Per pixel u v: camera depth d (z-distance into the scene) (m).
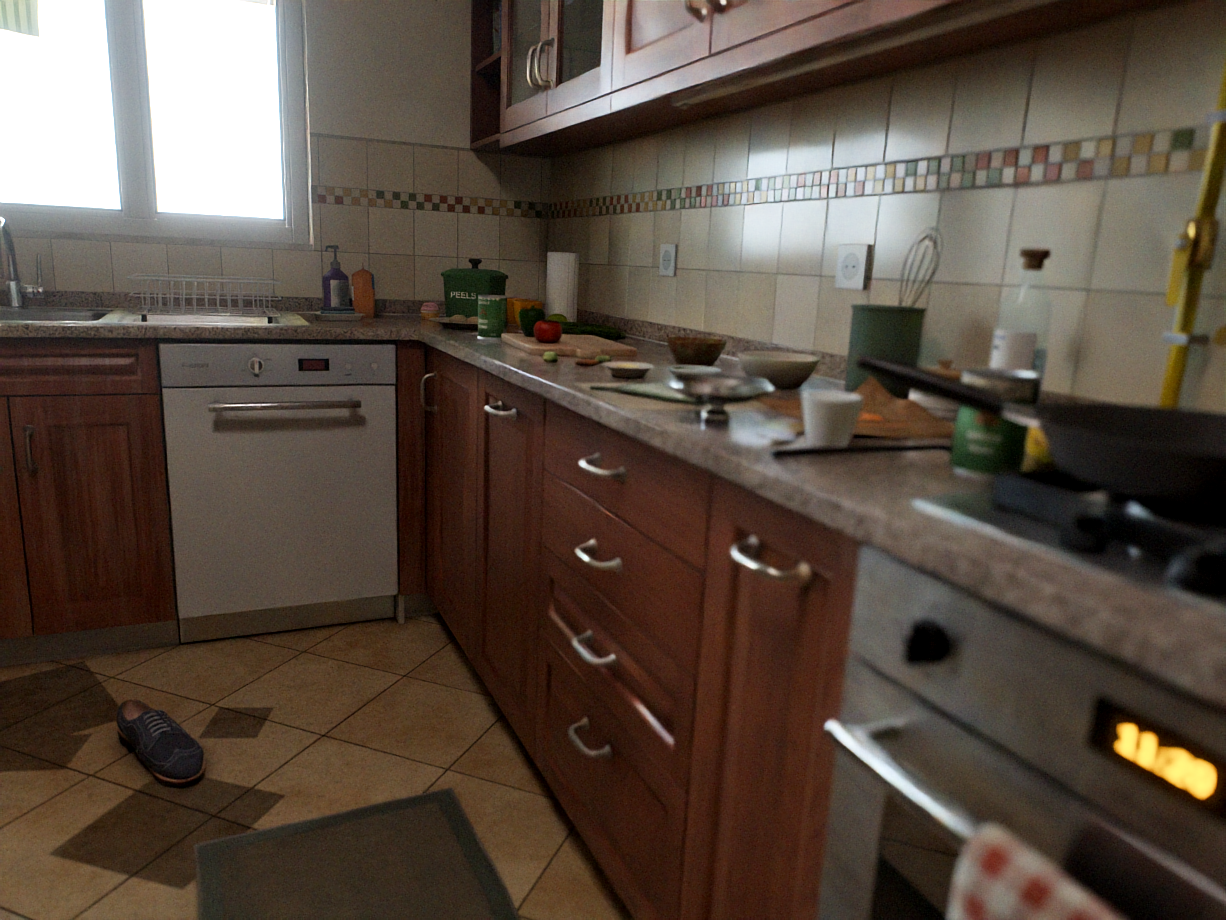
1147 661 0.548
